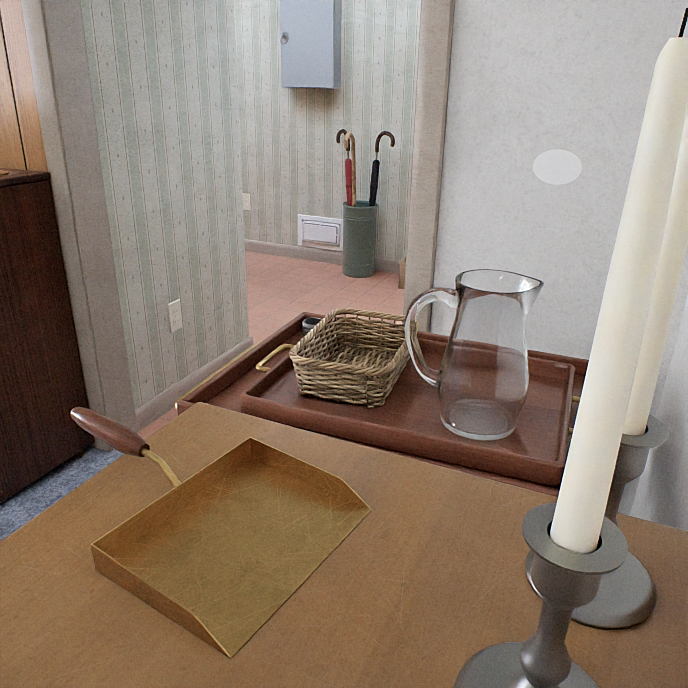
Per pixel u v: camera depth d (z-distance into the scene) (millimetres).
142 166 1941
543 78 1088
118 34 1749
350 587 416
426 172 1228
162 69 1938
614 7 1002
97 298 1848
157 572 424
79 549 444
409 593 412
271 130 3987
